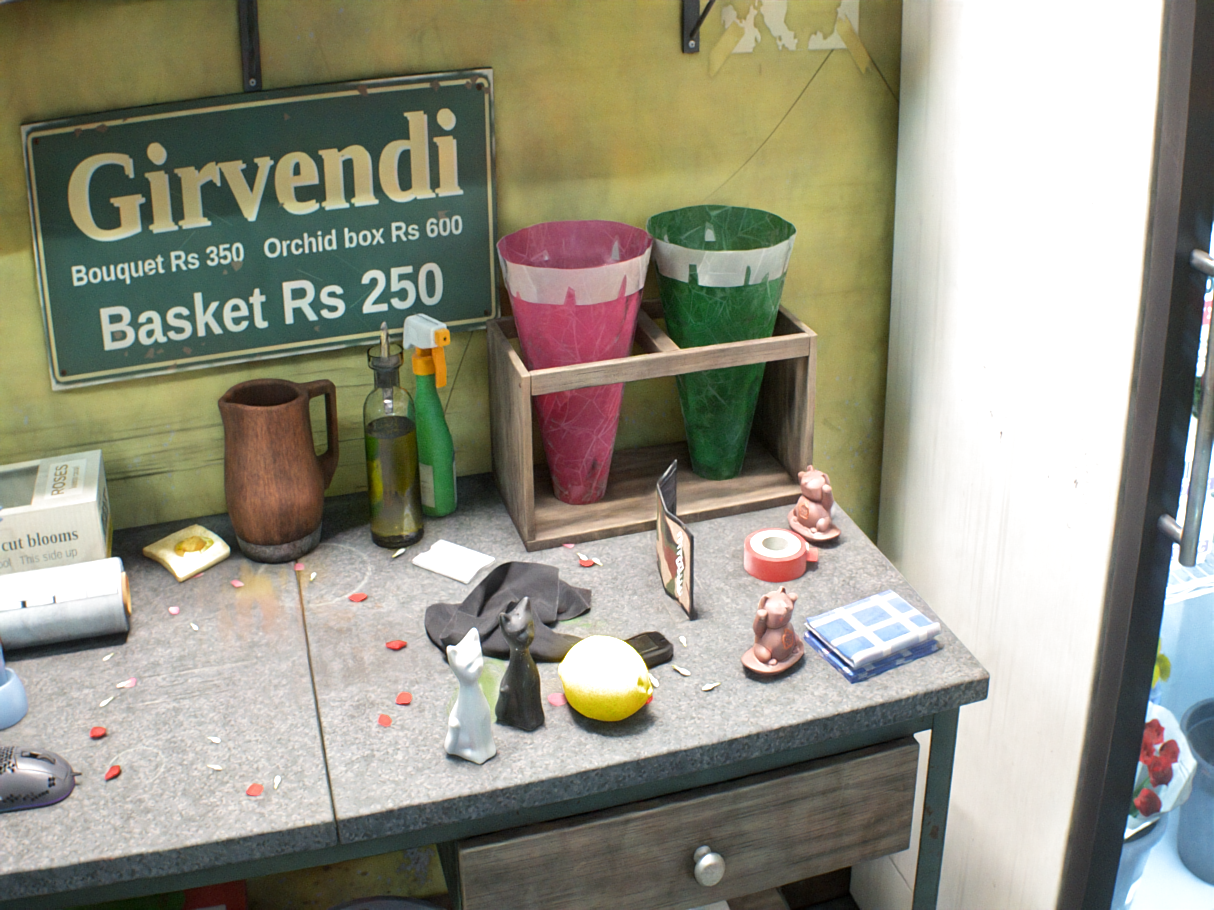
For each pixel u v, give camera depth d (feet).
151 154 5.240
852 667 4.719
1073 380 4.999
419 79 5.489
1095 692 5.104
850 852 4.829
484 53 5.580
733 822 4.608
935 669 4.741
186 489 5.785
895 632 4.813
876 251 6.456
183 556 5.451
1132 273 4.559
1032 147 5.082
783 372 5.933
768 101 6.038
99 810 4.062
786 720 4.501
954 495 6.014
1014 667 5.634
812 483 5.490
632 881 4.558
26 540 5.050
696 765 4.427
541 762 4.322
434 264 5.768
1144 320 4.580
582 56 5.713
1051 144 4.952
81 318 5.358
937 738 4.841
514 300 5.415
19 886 3.815
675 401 6.385
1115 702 4.912
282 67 5.338
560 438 5.626
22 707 4.473
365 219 5.611
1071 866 5.296
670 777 4.517
